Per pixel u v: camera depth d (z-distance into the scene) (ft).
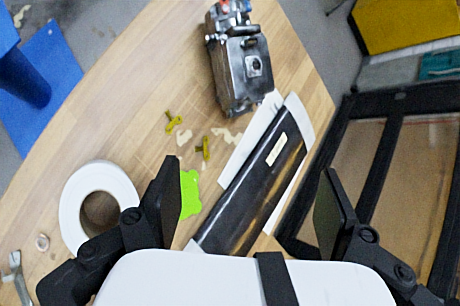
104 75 1.630
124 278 0.227
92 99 1.593
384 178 4.765
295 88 2.505
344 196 0.380
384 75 6.825
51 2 3.602
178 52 1.902
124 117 1.711
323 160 6.526
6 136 3.300
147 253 0.259
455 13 4.841
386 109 5.764
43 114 3.612
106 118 1.646
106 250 0.305
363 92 6.730
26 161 1.364
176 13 1.883
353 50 7.796
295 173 2.495
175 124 1.903
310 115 2.616
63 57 3.753
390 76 6.586
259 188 2.204
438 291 2.764
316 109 2.663
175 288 0.222
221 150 2.101
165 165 0.427
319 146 6.902
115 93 1.674
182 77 1.923
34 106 3.289
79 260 0.284
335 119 7.161
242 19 1.782
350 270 0.249
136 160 1.759
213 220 2.003
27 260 1.350
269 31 2.338
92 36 4.034
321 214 0.439
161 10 1.822
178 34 1.897
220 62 1.740
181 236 1.934
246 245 2.192
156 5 1.800
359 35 7.680
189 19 1.939
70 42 3.836
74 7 3.829
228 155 2.134
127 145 1.725
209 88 2.039
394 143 5.038
